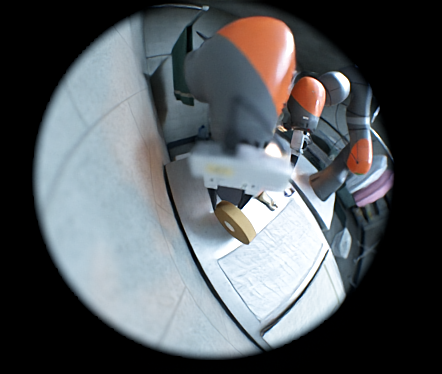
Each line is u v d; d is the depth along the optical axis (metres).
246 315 0.121
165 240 0.165
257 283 0.200
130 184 0.122
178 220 0.393
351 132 0.146
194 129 1.757
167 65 0.680
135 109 0.205
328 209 0.370
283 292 0.158
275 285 0.184
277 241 0.291
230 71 0.060
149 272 0.067
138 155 0.190
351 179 0.556
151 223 0.144
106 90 0.059
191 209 0.361
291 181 0.504
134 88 0.191
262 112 0.082
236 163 0.069
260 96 0.070
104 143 0.071
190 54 0.065
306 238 0.282
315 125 0.181
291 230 0.313
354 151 0.156
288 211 0.366
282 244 0.282
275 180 0.071
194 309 0.072
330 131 1.480
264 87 0.063
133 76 0.169
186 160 0.505
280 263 0.236
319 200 0.411
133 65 0.150
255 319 0.102
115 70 0.064
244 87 0.067
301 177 0.510
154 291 0.050
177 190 0.402
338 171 0.289
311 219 0.339
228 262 0.254
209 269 0.239
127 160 0.130
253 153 0.075
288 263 0.231
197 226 0.325
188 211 0.355
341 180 0.274
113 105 0.086
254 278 0.213
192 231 0.313
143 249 0.085
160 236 0.153
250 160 0.069
